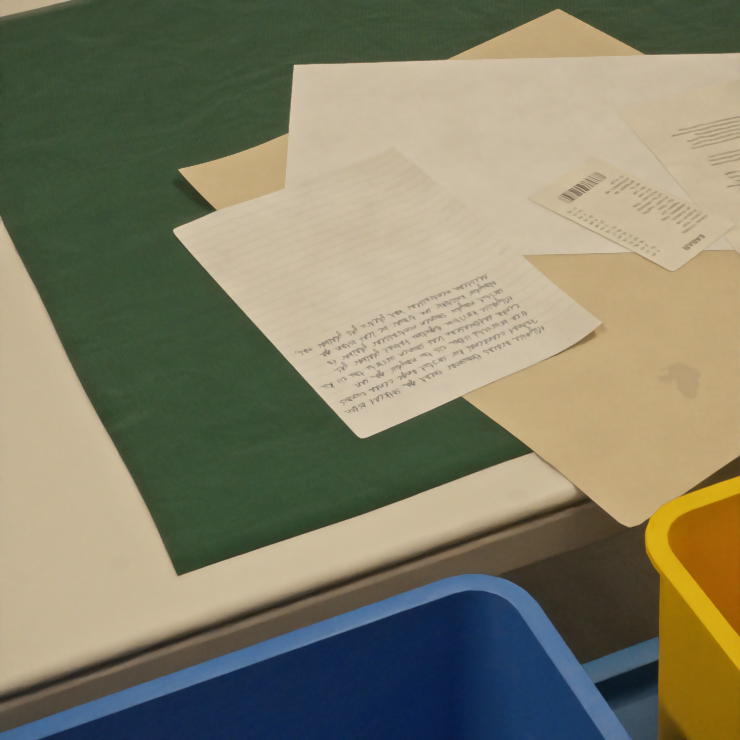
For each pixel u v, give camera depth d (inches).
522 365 36.84
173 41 47.30
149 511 34.10
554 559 72.77
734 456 34.79
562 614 70.53
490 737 28.82
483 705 28.45
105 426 35.90
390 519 33.77
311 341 37.71
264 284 39.24
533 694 26.95
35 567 33.13
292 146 43.27
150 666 32.28
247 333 38.02
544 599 71.15
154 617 32.11
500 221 40.69
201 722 26.32
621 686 32.13
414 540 33.38
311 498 34.16
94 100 45.22
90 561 33.20
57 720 25.37
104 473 34.97
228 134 43.85
